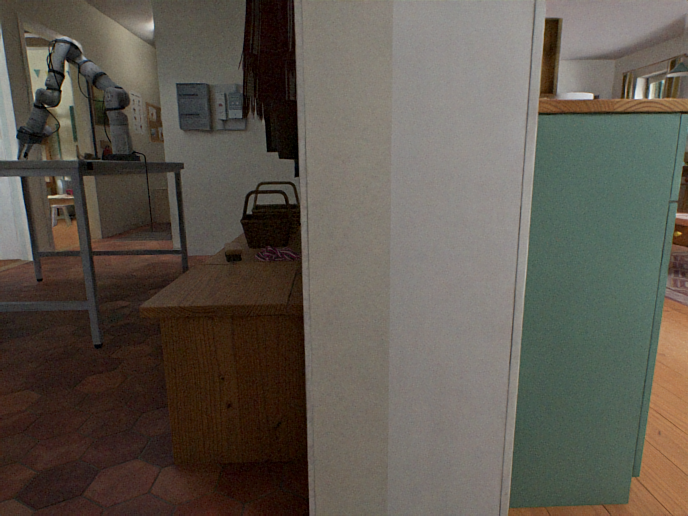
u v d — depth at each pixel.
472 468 0.958
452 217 0.846
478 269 0.869
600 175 0.911
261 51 1.323
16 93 3.825
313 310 0.873
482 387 0.920
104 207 5.294
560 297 0.961
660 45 8.542
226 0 3.744
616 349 0.990
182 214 3.192
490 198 0.842
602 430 1.030
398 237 0.850
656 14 6.881
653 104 0.876
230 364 1.177
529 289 0.954
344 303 0.873
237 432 1.218
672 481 1.148
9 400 1.584
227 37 3.801
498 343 0.902
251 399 1.200
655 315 0.978
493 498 0.975
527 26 0.783
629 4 6.434
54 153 7.274
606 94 10.017
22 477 1.188
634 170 0.911
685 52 7.951
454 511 0.978
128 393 1.626
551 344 0.982
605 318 0.974
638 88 9.241
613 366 0.998
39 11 4.152
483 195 0.840
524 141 0.822
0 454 1.284
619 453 1.044
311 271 0.858
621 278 0.957
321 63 0.783
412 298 0.876
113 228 5.484
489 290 0.878
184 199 4.062
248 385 1.191
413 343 0.895
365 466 0.947
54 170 1.868
